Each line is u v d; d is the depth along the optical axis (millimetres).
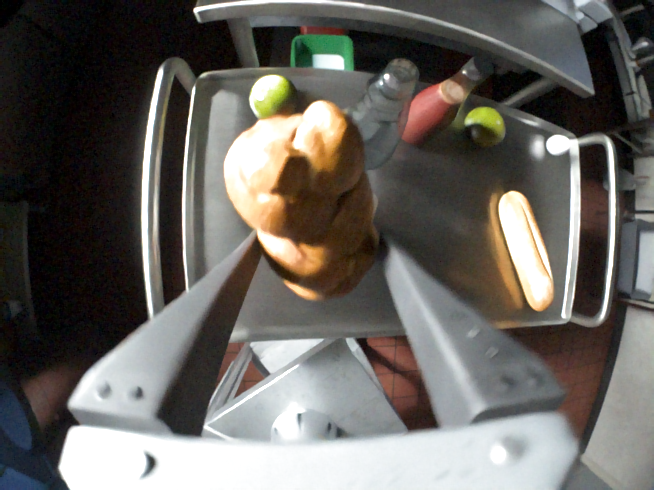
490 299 510
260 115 325
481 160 445
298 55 749
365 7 268
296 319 443
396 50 873
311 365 591
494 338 85
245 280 128
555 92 1253
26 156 508
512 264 504
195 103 319
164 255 1075
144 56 788
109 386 53
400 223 443
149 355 64
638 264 1482
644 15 441
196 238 382
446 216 456
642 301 1498
